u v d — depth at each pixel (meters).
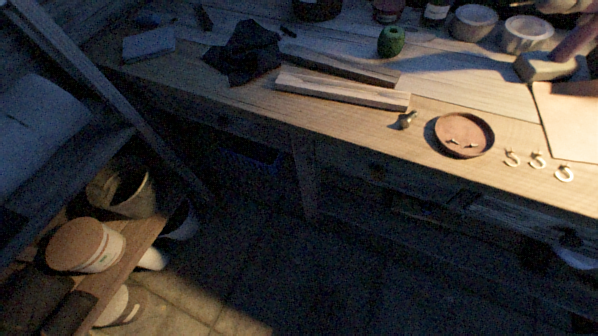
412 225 1.059
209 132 1.407
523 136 0.531
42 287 0.804
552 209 0.463
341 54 0.714
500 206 0.562
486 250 0.987
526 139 0.526
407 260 1.206
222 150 1.217
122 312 1.051
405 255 1.218
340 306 1.130
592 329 0.953
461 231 1.031
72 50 0.570
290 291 1.177
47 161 0.724
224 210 1.410
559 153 0.500
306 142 0.693
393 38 0.637
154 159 1.194
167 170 1.154
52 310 0.834
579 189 0.464
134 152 1.165
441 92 0.612
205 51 0.762
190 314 1.161
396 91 0.596
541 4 0.472
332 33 0.769
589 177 0.474
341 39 0.750
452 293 1.122
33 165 0.648
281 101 0.637
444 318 1.078
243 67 0.705
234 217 1.385
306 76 0.647
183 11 0.905
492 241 1.002
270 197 1.431
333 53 0.719
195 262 1.277
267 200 1.423
